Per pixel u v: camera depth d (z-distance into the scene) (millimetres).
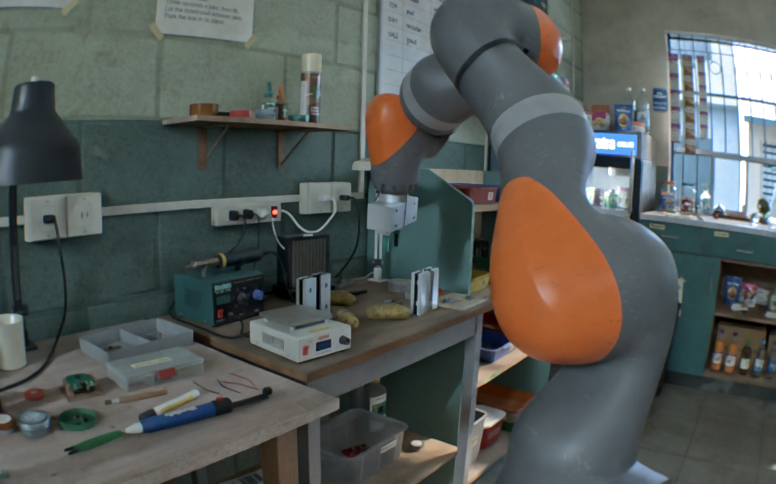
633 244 551
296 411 786
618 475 578
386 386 1860
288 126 1349
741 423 2172
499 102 693
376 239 1706
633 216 2852
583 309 529
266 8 1387
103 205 1118
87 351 946
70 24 966
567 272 537
